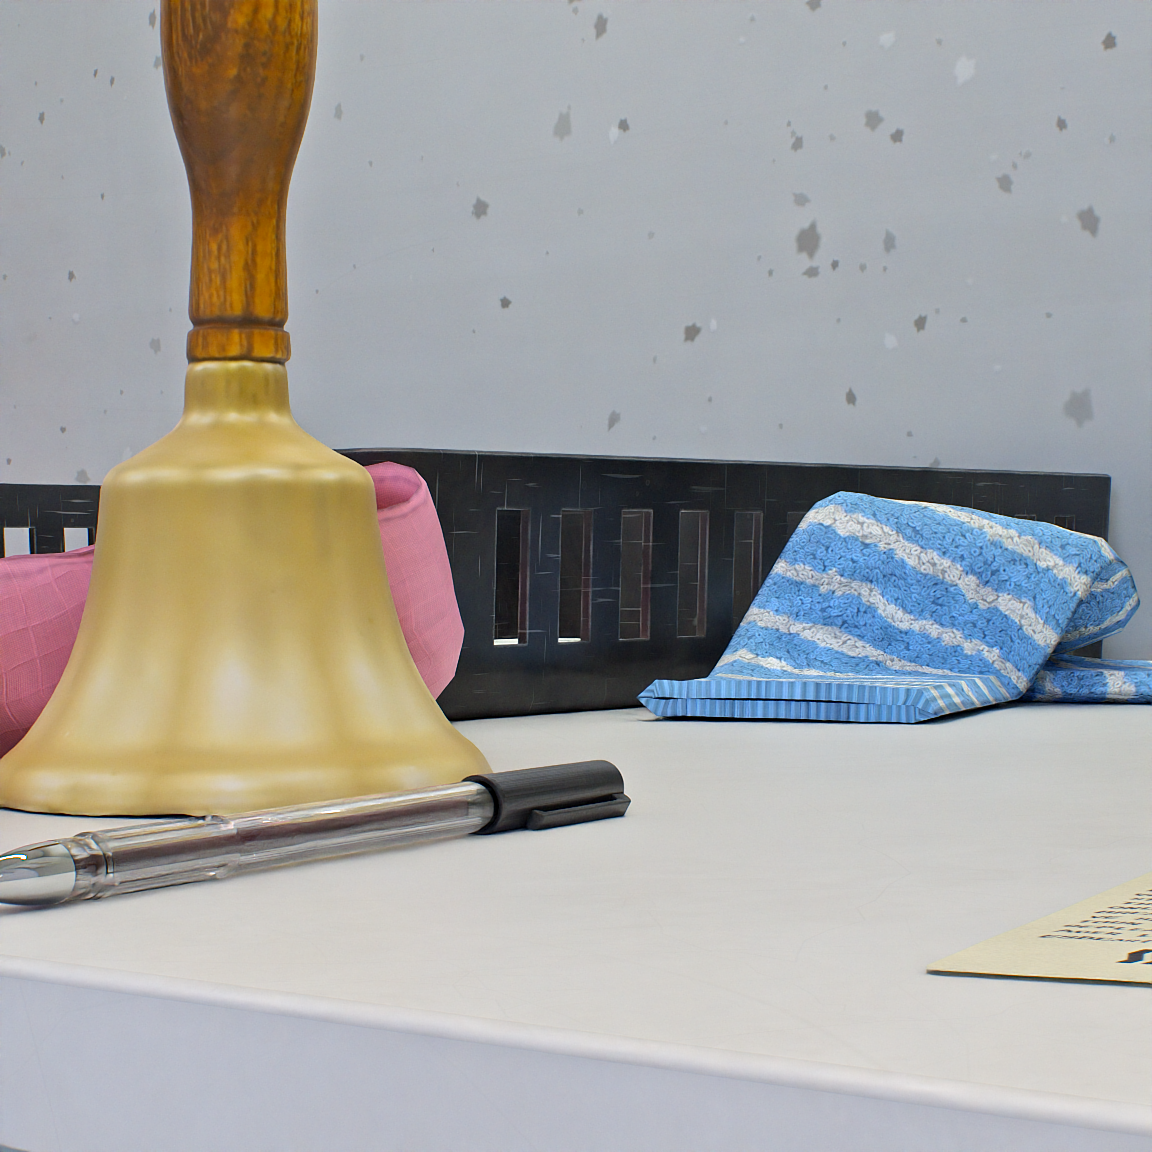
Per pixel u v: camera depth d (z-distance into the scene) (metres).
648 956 0.259
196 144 0.441
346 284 1.145
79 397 1.257
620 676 0.701
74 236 1.258
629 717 0.666
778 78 1.001
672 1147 0.210
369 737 0.422
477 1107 0.223
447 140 1.107
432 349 1.114
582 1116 0.216
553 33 1.070
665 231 1.036
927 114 0.960
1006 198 0.940
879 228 0.973
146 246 1.226
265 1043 0.239
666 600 0.715
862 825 0.386
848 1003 0.230
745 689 0.639
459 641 0.500
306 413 1.161
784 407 1.001
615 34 1.050
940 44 0.956
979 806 0.413
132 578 0.428
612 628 0.698
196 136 0.440
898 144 0.968
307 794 0.410
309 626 0.426
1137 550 0.909
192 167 0.443
